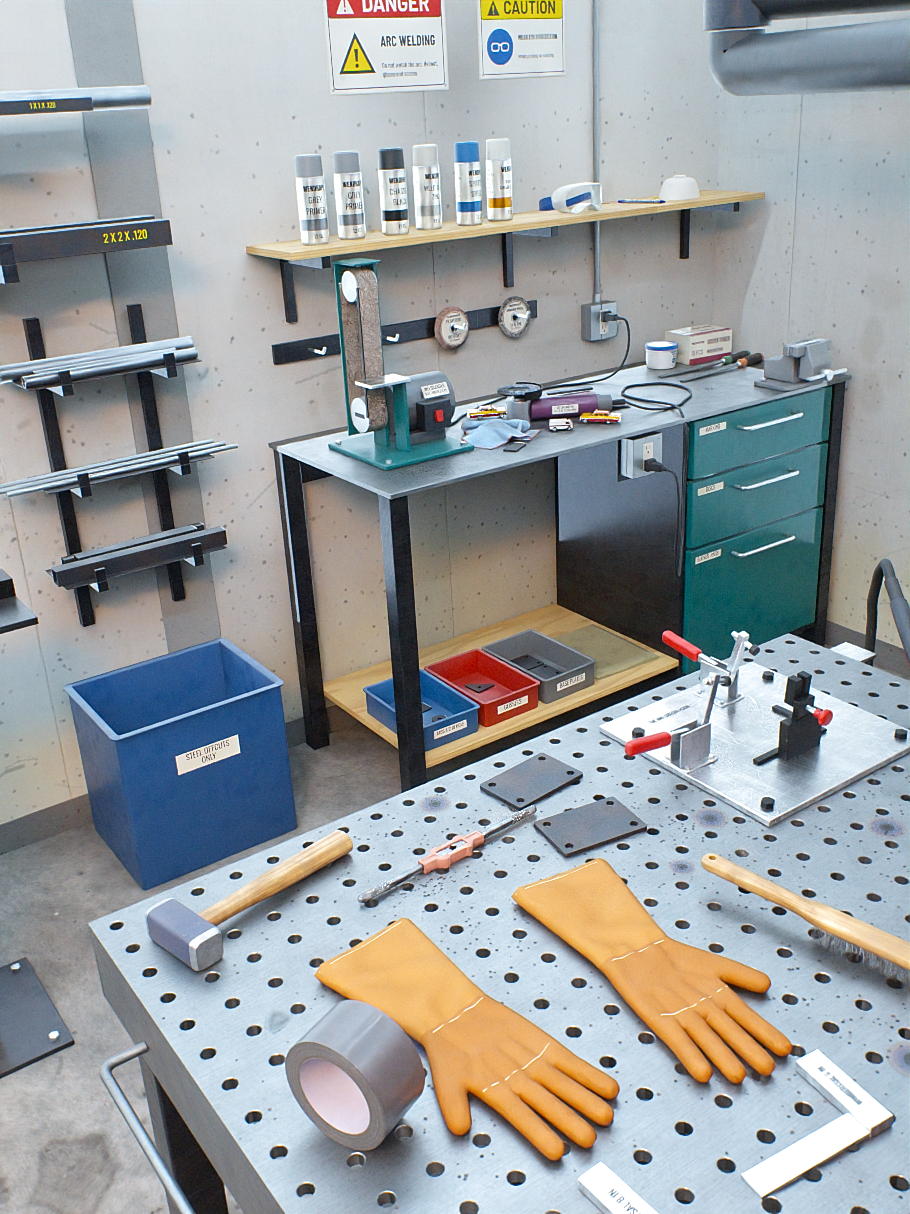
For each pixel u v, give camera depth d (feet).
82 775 10.105
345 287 9.231
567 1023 3.875
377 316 9.234
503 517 11.972
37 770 9.852
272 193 9.553
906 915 4.285
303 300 9.989
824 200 11.306
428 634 11.857
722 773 5.162
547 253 11.316
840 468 11.985
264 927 4.404
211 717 9.190
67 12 8.273
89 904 9.199
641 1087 3.613
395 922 4.297
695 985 3.935
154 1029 4.015
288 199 9.646
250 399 9.976
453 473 9.105
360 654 11.439
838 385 11.402
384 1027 3.413
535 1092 3.537
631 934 4.179
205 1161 4.824
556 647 11.201
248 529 10.330
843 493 12.037
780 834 4.781
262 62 9.192
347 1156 3.431
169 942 4.245
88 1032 7.918
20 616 7.036
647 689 12.000
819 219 11.408
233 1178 3.653
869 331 11.282
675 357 12.062
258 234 9.587
